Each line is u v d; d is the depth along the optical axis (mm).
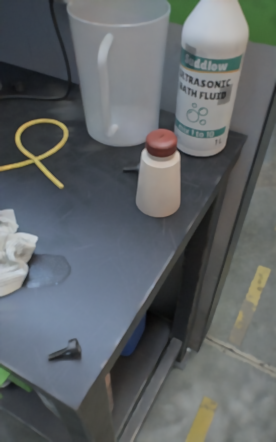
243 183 716
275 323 1365
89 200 529
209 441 1111
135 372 1074
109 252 468
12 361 376
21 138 625
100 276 444
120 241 480
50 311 413
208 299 1040
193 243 805
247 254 1574
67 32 686
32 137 627
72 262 457
